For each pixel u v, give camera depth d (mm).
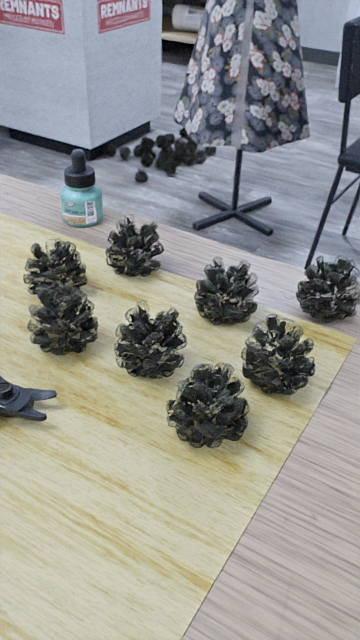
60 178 2647
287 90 1926
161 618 336
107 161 2818
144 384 490
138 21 2708
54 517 387
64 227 705
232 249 674
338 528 387
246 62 1842
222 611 341
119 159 2841
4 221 711
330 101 3678
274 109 1925
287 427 455
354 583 357
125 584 351
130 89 2830
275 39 1833
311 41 4386
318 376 503
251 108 1882
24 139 2973
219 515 391
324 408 474
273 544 376
